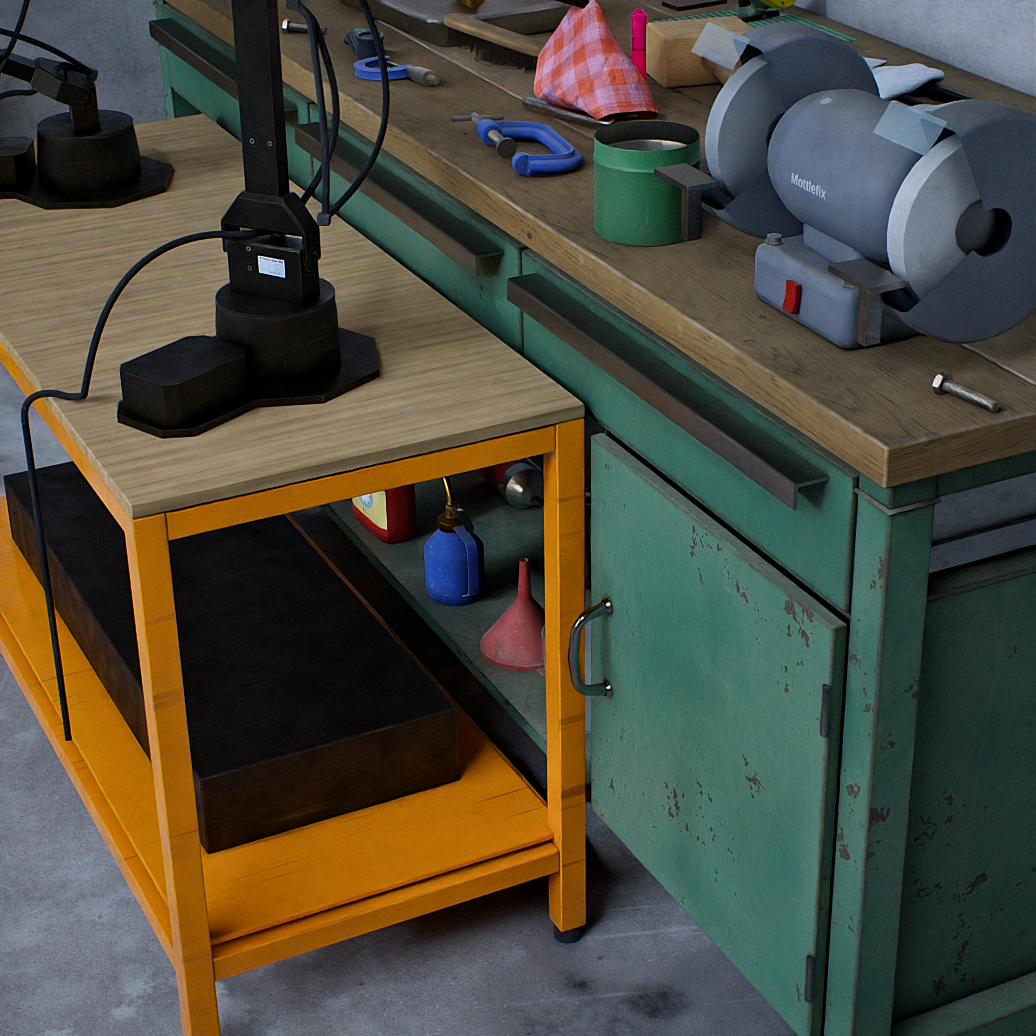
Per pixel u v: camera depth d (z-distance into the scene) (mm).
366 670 2464
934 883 1939
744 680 1914
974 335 1682
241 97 2063
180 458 2001
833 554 1747
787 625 1820
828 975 1921
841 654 1767
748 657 1897
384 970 2365
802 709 1828
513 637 2577
